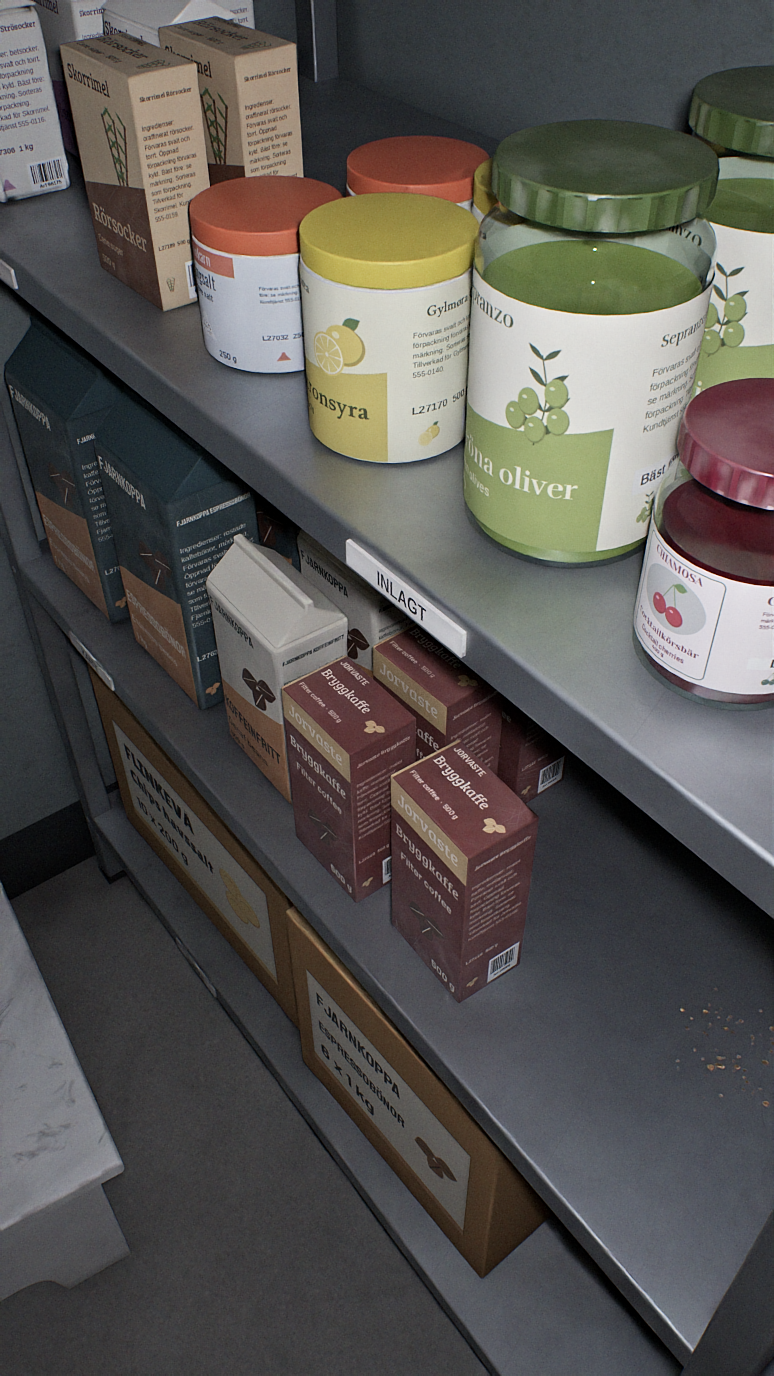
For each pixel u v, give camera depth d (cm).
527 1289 105.9
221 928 133.4
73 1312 117.6
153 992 145.2
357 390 56.7
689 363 47.3
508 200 43.6
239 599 85.6
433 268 52.7
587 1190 71.3
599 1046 78.5
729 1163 72.4
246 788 96.2
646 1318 67.7
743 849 41.3
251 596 85.0
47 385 99.0
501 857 71.7
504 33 93.6
